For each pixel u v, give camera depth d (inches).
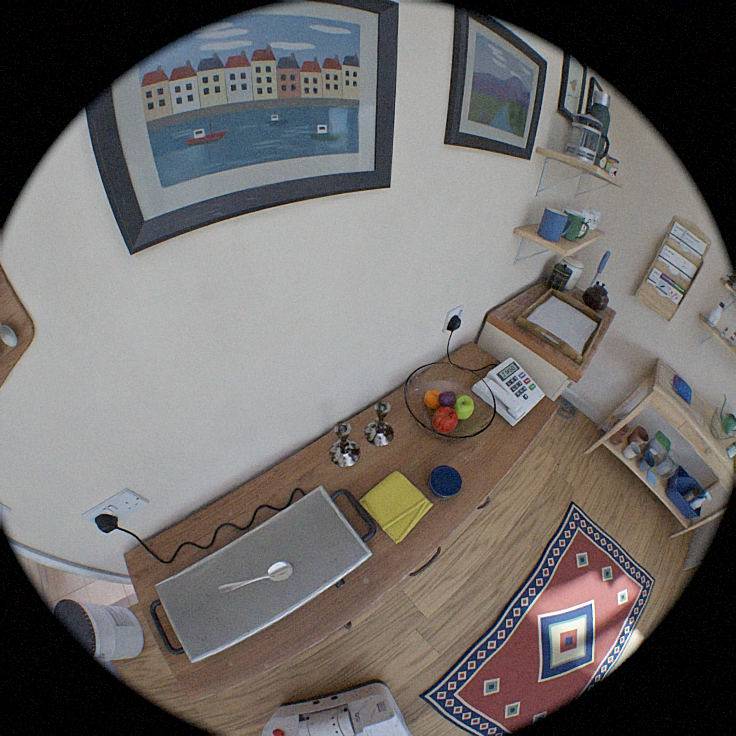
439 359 40.79
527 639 33.66
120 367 12.29
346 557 20.55
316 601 19.46
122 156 6.41
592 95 18.55
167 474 19.46
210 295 13.69
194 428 18.71
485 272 32.61
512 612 37.91
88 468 13.67
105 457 14.37
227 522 23.76
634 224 37.13
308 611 18.83
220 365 17.02
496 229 27.69
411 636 37.06
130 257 9.64
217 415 19.51
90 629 20.02
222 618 16.29
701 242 24.74
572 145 19.08
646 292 40.47
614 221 40.75
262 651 16.01
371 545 22.94
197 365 15.82
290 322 18.66
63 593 30.53
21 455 9.16
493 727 21.01
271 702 27.03
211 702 24.65
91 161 5.80
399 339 29.53
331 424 31.98
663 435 45.77
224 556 19.92
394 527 23.72
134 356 12.58
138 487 17.95
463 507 25.18
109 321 10.56
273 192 11.67
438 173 17.57
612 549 42.48
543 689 24.91
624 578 37.03
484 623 37.49
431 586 43.29
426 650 35.04
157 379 14.40
